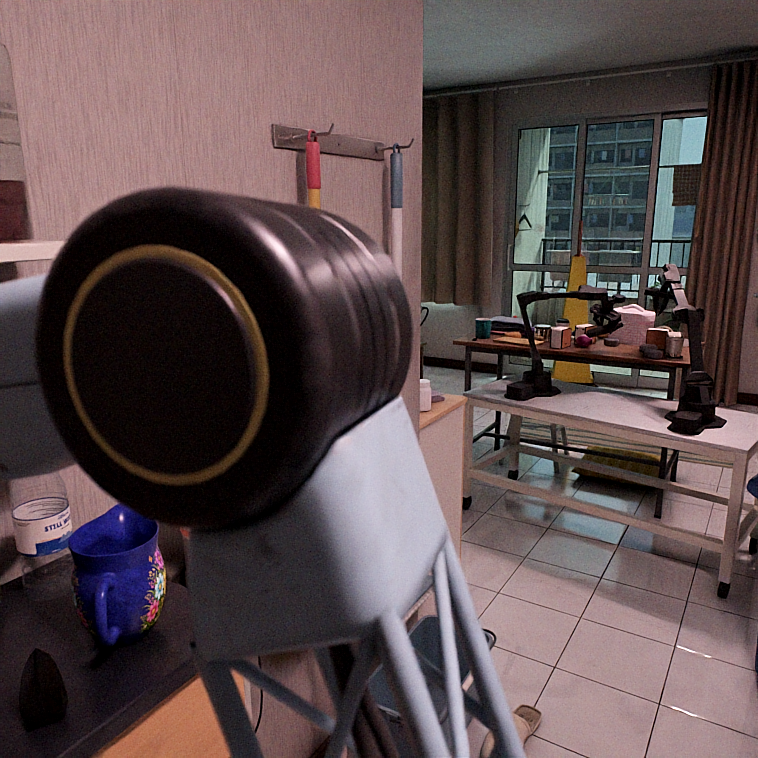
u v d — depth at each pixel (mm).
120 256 208
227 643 234
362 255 254
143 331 207
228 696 245
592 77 4702
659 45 4109
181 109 1032
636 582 2481
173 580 1054
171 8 993
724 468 3568
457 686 255
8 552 878
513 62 4526
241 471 209
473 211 5453
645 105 4681
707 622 2235
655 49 4210
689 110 4594
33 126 837
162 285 203
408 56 1589
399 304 270
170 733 711
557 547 2748
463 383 5420
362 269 244
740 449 2232
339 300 212
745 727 1779
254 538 222
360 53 1420
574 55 4345
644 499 3196
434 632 1948
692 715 1824
